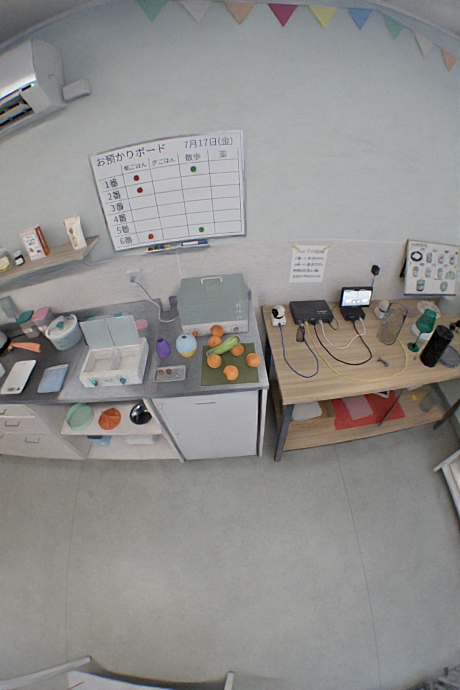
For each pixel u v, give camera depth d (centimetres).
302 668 74.1
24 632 72.4
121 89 63.1
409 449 160.6
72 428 133.3
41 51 34.0
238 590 110.9
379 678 59.6
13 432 127.7
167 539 132.1
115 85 61.2
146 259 121.5
